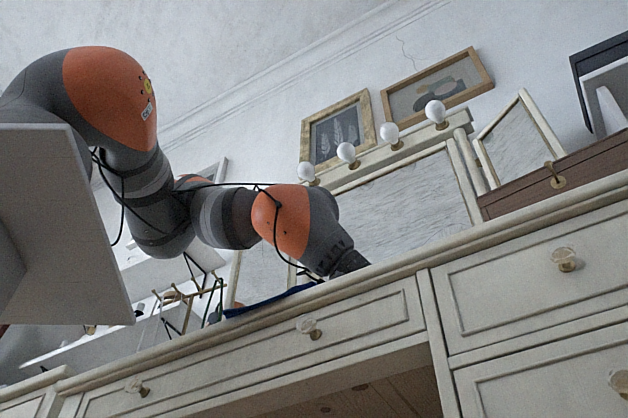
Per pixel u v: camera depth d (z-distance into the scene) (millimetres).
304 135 2055
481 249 646
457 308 601
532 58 1665
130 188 1061
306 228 963
